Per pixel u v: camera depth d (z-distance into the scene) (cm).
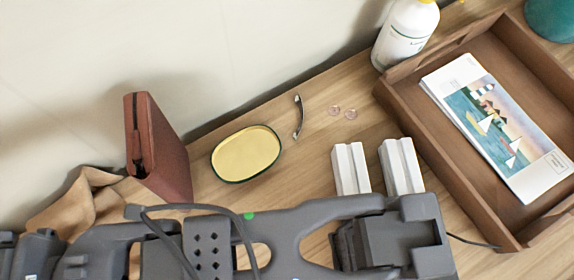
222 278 19.6
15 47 28.2
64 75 33.3
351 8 52.1
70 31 29.7
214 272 19.7
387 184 51.3
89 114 40.0
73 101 36.9
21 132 36.5
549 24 59.4
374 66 59.2
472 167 52.9
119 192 51.4
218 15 38.0
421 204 21.6
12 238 19.4
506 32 59.6
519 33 57.6
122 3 30.2
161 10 33.2
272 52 50.4
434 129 55.1
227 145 54.0
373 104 57.2
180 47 39.0
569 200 50.5
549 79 57.0
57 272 19.6
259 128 54.7
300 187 52.0
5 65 29.1
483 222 47.9
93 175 48.4
